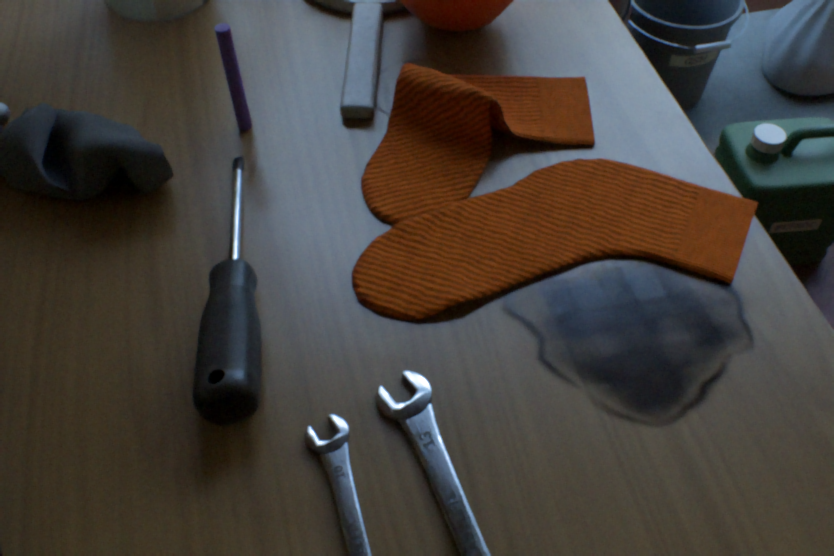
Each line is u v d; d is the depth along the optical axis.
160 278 0.500
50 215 0.534
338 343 0.468
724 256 0.501
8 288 0.496
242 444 0.429
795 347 0.465
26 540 0.398
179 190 0.547
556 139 0.569
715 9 1.942
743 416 0.437
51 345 0.469
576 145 0.573
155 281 0.498
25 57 0.641
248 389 0.415
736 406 0.441
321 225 0.527
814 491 0.410
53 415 0.441
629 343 0.466
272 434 0.432
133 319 0.481
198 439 0.431
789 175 1.507
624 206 0.530
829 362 0.458
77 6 0.684
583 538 0.396
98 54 0.642
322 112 0.597
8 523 0.403
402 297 0.484
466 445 0.427
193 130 0.585
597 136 0.579
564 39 0.651
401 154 0.563
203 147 0.574
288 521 0.403
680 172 0.555
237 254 0.495
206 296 0.491
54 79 0.623
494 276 0.493
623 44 0.646
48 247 0.516
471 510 0.400
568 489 0.412
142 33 0.659
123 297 0.491
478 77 0.615
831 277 1.658
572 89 0.605
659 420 0.436
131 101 0.606
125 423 0.437
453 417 0.438
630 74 0.622
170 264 0.507
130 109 0.600
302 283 0.497
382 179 0.547
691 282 0.495
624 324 0.474
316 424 0.436
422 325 0.476
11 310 0.485
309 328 0.475
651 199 0.534
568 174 0.549
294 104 0.603
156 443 0.430
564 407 0.441
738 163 1.537
